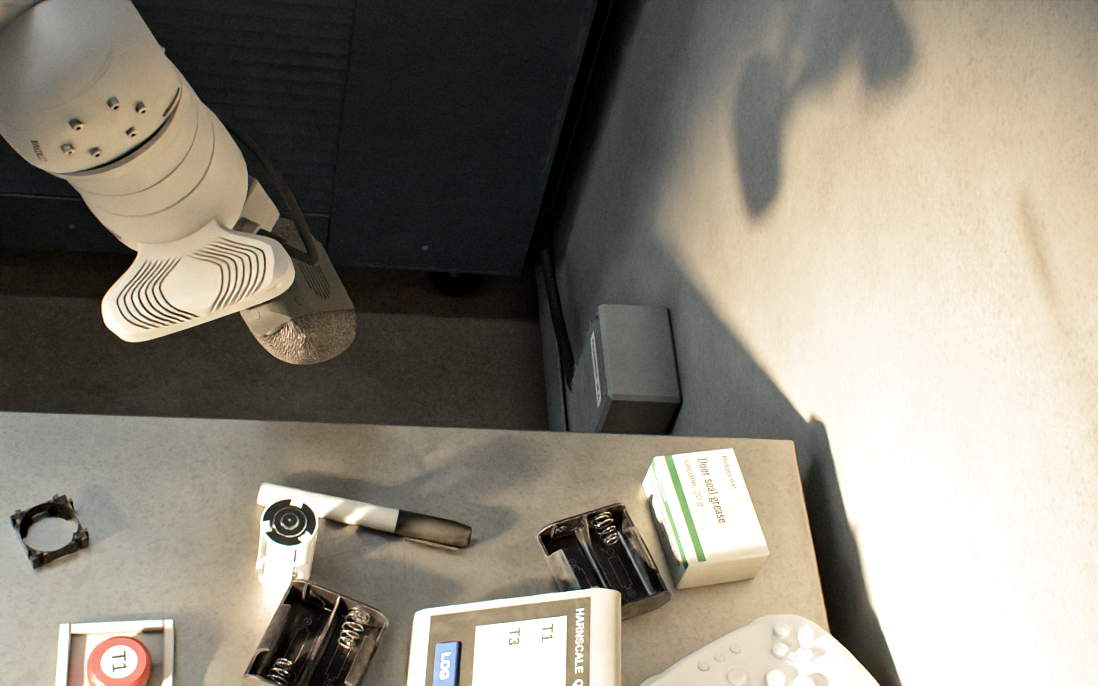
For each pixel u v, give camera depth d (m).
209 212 0.768
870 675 0.988
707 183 1.443
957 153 0.947
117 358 2.014
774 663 0.981
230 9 1.673
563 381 2.022
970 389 0.915
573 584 1.009
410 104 1.799
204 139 0.737
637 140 1.706
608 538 1.040
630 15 1.767
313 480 1.044
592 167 1.917
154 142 0.672
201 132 0.733
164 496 1.019
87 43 0.603
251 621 0.981
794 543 1.081
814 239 1.170
